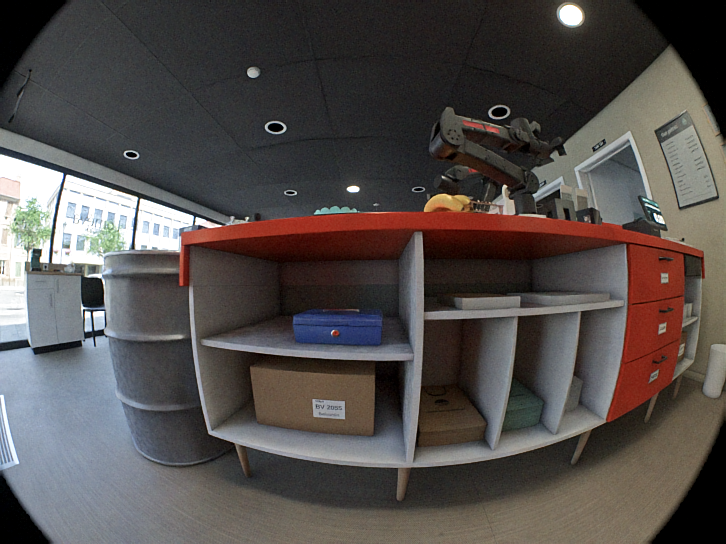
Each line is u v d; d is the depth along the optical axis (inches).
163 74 40.93
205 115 69.32
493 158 18.33
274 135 92.81
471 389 28.85
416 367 19.84
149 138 71.43
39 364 28.69
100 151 63.09
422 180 145.10
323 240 24.29
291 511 20.05
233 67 48.90
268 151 106.35
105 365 50.99
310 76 58.94
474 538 13.24
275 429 26.04
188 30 28.64
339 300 46.05
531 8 18.41
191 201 159.76
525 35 28.68
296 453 21.53
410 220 19.18
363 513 20.28
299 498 22.64
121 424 27.41
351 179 146.96
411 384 21.28
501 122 73.87
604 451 16.43
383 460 20.49
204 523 14.52
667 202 23.21
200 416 27.83
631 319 14.95
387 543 15.12
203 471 24.14
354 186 158.78
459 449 20.62
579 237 16.98
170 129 70.93
